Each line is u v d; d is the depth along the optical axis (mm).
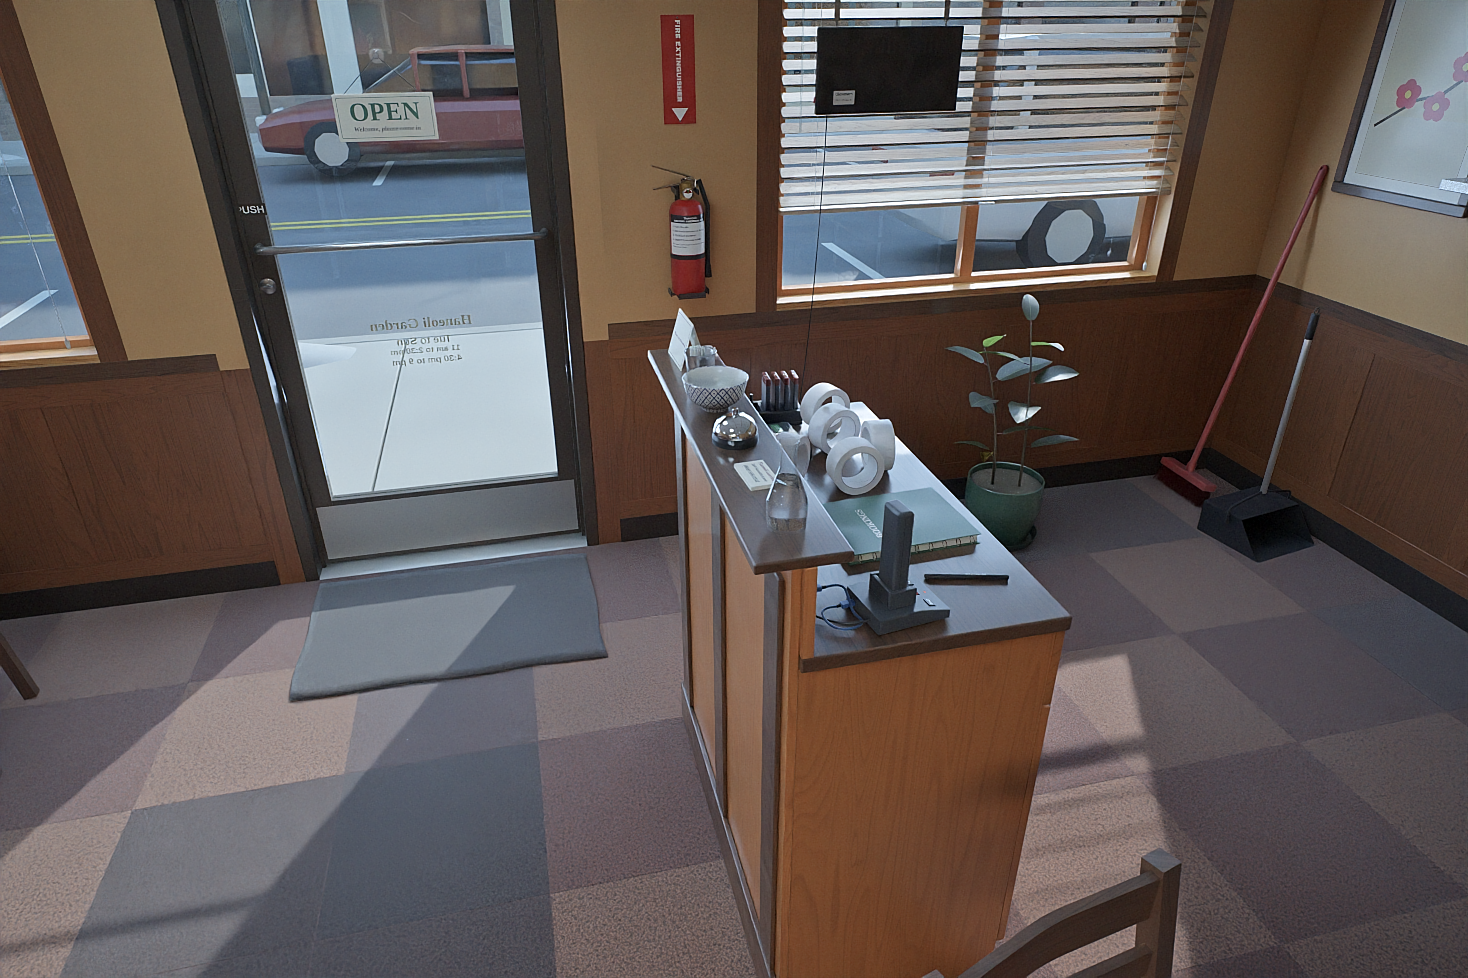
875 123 2991
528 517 3388
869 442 1839
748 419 1618
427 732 2525
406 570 3261
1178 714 2575
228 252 2677
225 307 2745
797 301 3172
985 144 3129
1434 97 2808
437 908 2028
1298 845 2169
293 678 2719
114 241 2599
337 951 1937
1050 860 2135
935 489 1860
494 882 2088
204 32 2501
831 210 3055
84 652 2850
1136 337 3572
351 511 3215
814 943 1706
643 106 2771
